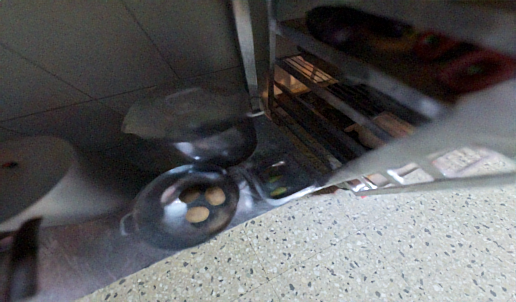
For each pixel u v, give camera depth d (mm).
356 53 308
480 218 569
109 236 395
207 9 341
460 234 542
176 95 297
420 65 278
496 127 102
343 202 611
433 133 135
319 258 511
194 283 481
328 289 467
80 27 290
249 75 479
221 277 488
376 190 374
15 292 204
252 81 506
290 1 392
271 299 457
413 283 471
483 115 104
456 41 231
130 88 428
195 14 340
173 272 497
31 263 230
